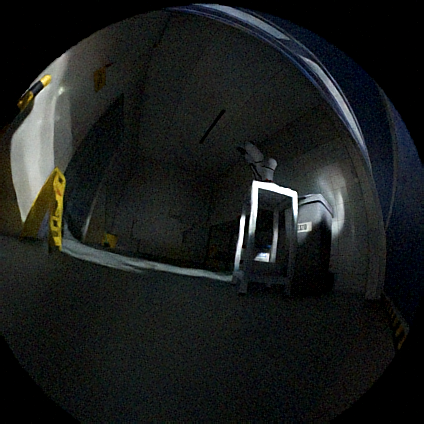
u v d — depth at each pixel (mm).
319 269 900
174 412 65
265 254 1578
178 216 4159
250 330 359
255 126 2316
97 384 65
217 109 2084
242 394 107
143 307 409
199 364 188
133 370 129
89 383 58
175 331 308
